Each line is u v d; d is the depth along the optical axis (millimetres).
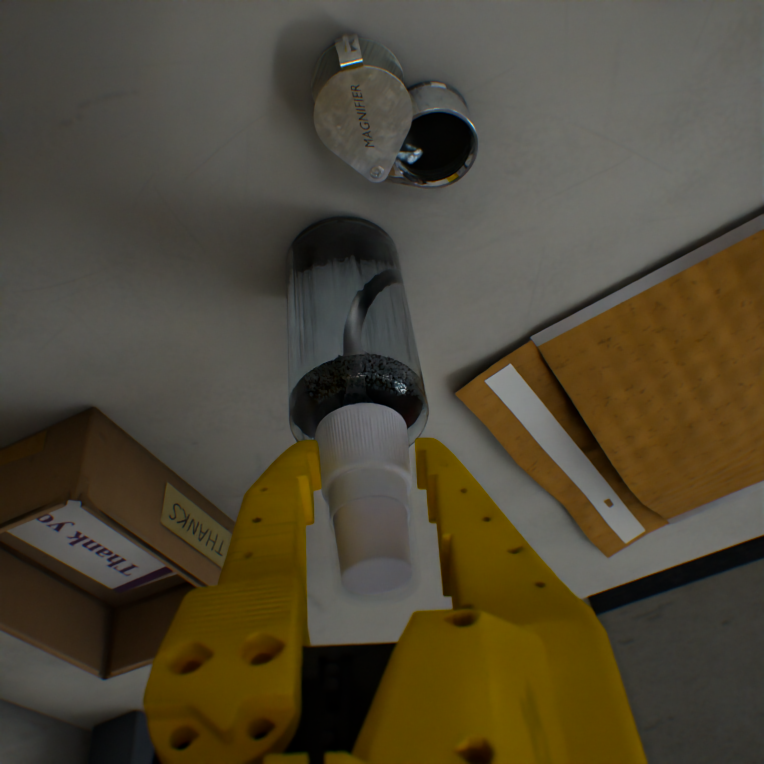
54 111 201
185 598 117
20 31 186
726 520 385
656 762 1940
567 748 97
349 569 161
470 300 263
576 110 216
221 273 244
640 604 2195
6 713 451
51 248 230
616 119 219
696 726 1941
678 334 271
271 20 190
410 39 197
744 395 287
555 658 109
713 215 247
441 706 95
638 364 278
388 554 160
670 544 397
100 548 330
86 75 195
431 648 102
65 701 455
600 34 201
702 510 371
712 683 1980
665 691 2026
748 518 386
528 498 353
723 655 2006
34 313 247
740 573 2105
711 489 346
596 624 114
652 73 210
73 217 224
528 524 369
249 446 306
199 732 97
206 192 222
